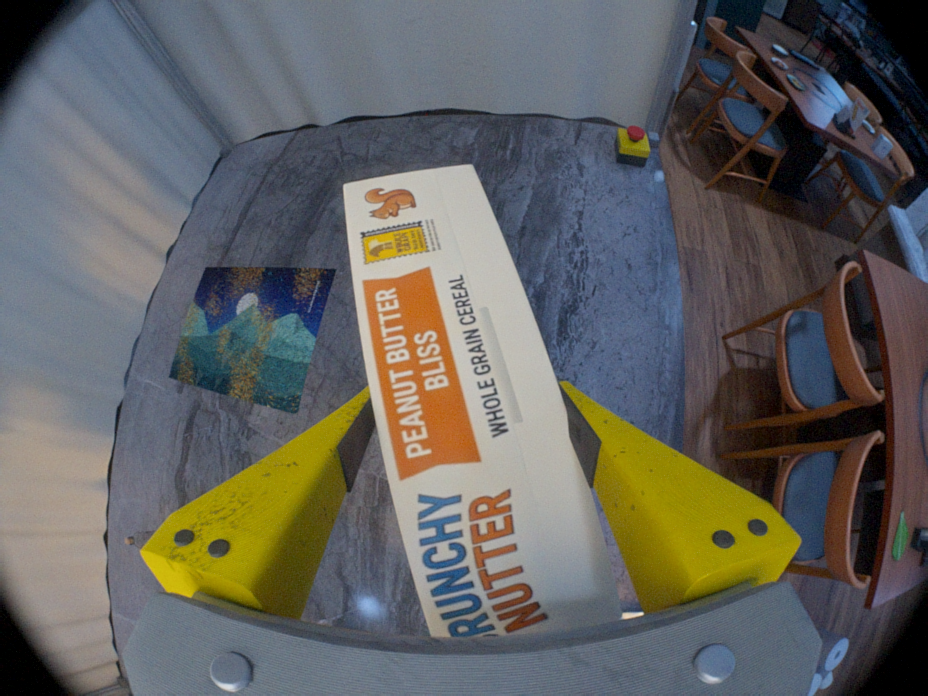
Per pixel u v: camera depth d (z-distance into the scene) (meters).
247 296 0.710
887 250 0.937
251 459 0.594
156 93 0.592
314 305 0.675
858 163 1.119
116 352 0.672
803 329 0.927
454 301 0.132
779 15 2.572
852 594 0.808
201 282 0.751
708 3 1.700
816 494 0.747
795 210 1.560
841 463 0.576
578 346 0.585
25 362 0.378
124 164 0.574
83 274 0.537
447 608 0.092
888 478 0.494
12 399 0.344
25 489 0.340
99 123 0.454
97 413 0.613
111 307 0.636
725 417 1.302
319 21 0.558
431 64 0.686
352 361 0.628
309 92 0.752
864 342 1.241
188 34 0.506
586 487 0.110
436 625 0.090
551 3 0.482
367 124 0.841
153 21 0.417
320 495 0.075
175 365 0.687
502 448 0.113
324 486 0.078
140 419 0.659
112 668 0.402
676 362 0.553
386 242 0.140
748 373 1.340
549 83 0.684
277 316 0.680
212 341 0.688
